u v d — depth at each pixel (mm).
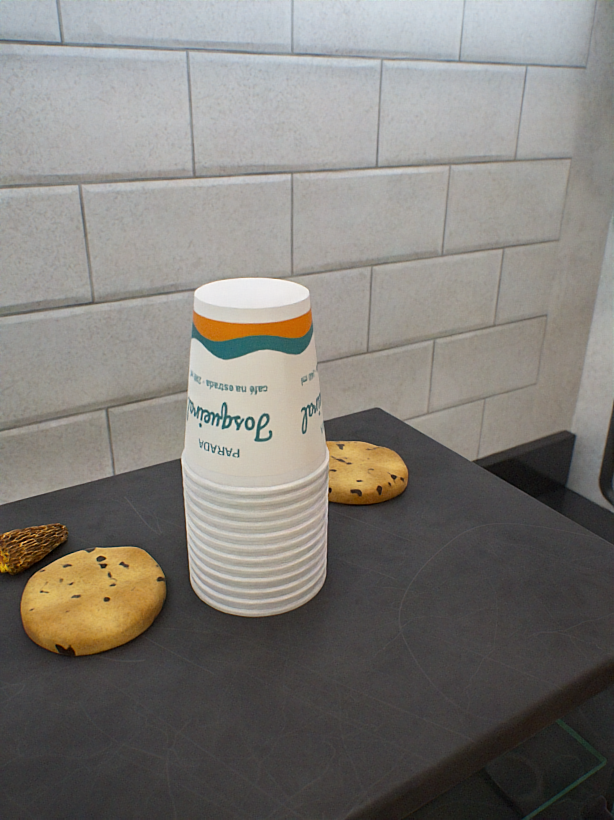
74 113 545
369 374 808
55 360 607
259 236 669
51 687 329
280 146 647
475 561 423
